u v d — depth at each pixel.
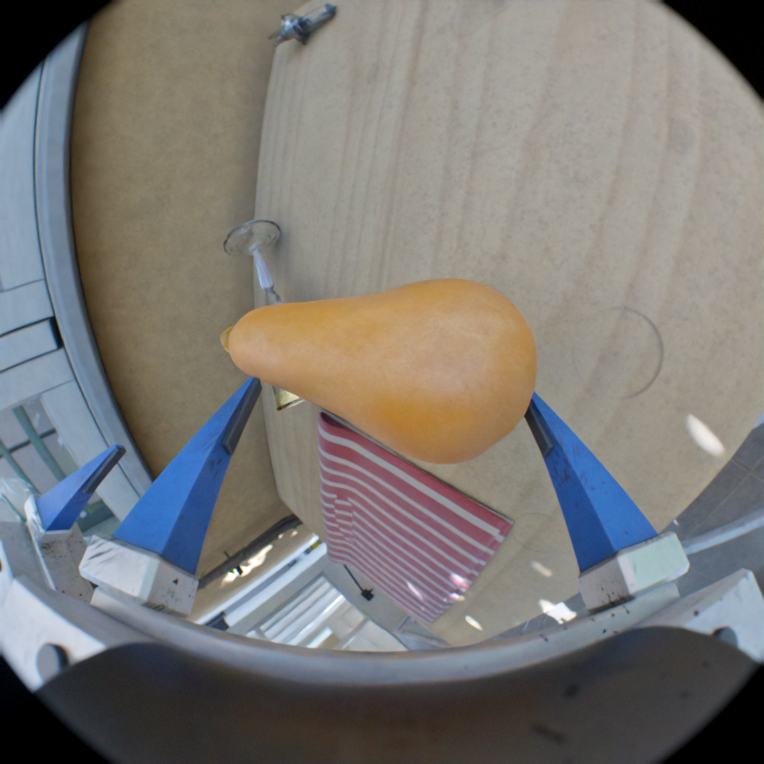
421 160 0.179
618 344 0.142
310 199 0.266
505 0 0.077
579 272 0.145
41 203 0.128
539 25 0.079
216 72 0.194
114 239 0.224
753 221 0.059
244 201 0.340
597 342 0.151
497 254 0.175
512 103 0.122
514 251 0.167
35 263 0.156
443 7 0.101
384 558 0.418
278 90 0.232
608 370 0.151
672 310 0.113
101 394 0.250
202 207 0.297
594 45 0.069
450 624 0.386
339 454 0.360
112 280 0.245
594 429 0.168
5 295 0.135
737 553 0.417
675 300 0.110
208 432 0.073
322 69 0.188
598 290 0.141
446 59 0.127
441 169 0.174
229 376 0.464
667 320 0.117
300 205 0.278
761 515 0.306
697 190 0.077
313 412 0.400
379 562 0.437
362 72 0.168
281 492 0.652
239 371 0.477
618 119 0.088
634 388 0.142
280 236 0.319
